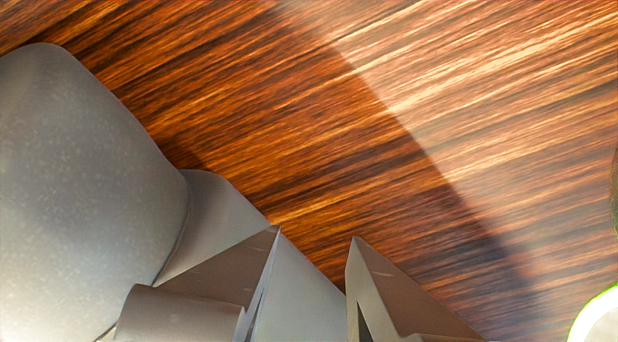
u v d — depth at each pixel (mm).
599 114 299
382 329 197
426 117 313
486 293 371
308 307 326
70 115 276
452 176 329
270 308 313
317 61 304
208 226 303
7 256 268
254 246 217
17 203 265
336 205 350
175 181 312
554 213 333
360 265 224
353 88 309
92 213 277
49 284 276
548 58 288
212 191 314
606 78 289
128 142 293
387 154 327
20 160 264
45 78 278
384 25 290
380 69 302
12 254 269
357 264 227
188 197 317
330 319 334
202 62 313
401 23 288
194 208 311
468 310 380
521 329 382
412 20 287
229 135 334
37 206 268
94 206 277
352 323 225
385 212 348
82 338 291
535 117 305
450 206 340
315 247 369
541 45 285
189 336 162
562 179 321
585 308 281
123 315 163
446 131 315
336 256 371
